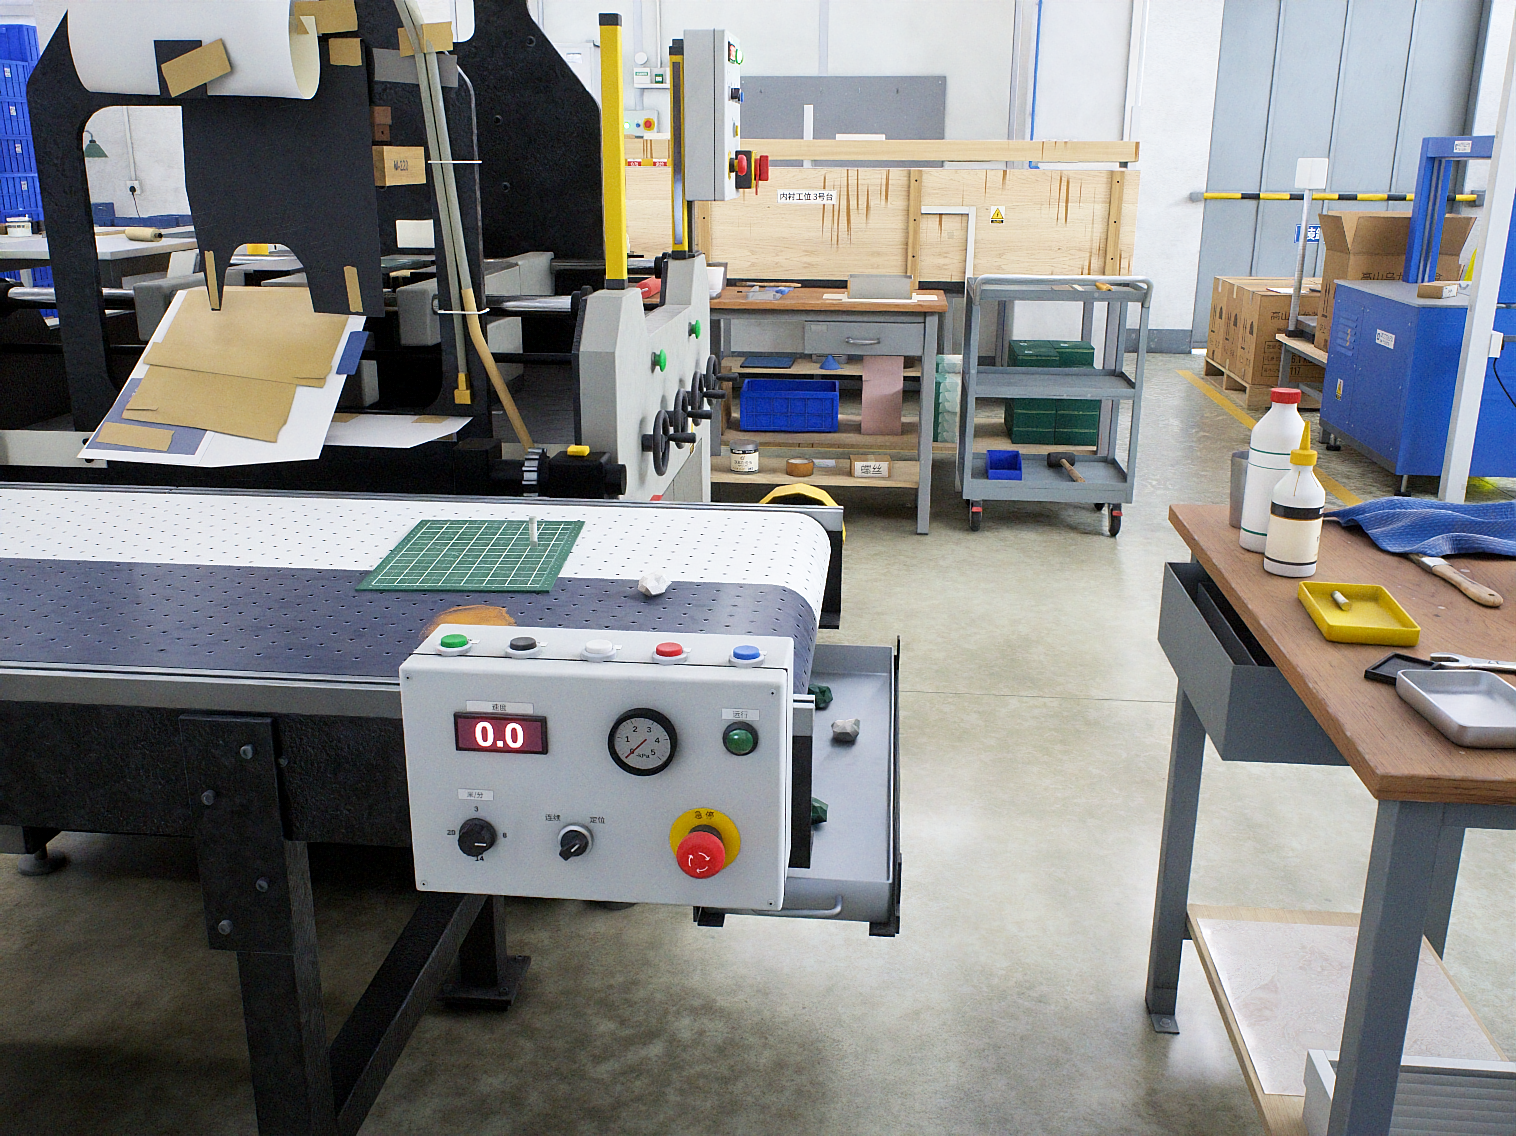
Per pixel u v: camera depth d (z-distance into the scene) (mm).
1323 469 5726
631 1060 1982
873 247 5007
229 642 1364
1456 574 1567
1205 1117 1871
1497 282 4826
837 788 1551
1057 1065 1976
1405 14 8427
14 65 10121
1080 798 2794
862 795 1534
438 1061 1977
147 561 1631
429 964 1774
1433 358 5057
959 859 2550
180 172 9323
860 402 7203
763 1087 1926
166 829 1310
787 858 1201
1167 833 2004
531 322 3058
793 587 1565
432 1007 2102
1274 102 8639
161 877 2473
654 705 1100
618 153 2143
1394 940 1165
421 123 2050
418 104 2042
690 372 2833
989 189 4907
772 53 7127
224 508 1873
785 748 1126
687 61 2694
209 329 2140
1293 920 2021
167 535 1741
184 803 1299
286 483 2264
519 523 1794
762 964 2218
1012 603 4001
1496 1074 1552
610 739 1099
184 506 1882
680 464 2738
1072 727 3139
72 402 2237
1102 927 2329
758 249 5050
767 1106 1888
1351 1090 1213
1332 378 5969
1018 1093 1917
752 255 5059
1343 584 1504
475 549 1676
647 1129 1842
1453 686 1249
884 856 1401
